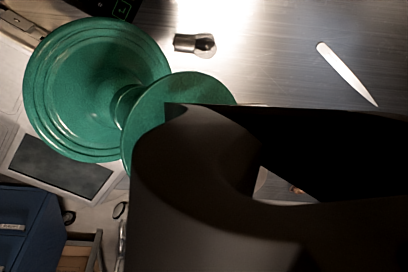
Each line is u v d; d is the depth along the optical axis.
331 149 0.052
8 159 0.342
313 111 0.056
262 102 0.365
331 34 0.312
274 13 0.298
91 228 1.941
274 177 0.449
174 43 0.302
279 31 0.310
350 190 0.051
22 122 0.316
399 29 0.308
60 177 0.365
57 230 1.579
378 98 0.361
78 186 0.374
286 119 0.059
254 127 0.066
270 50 0.323
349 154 0.050
